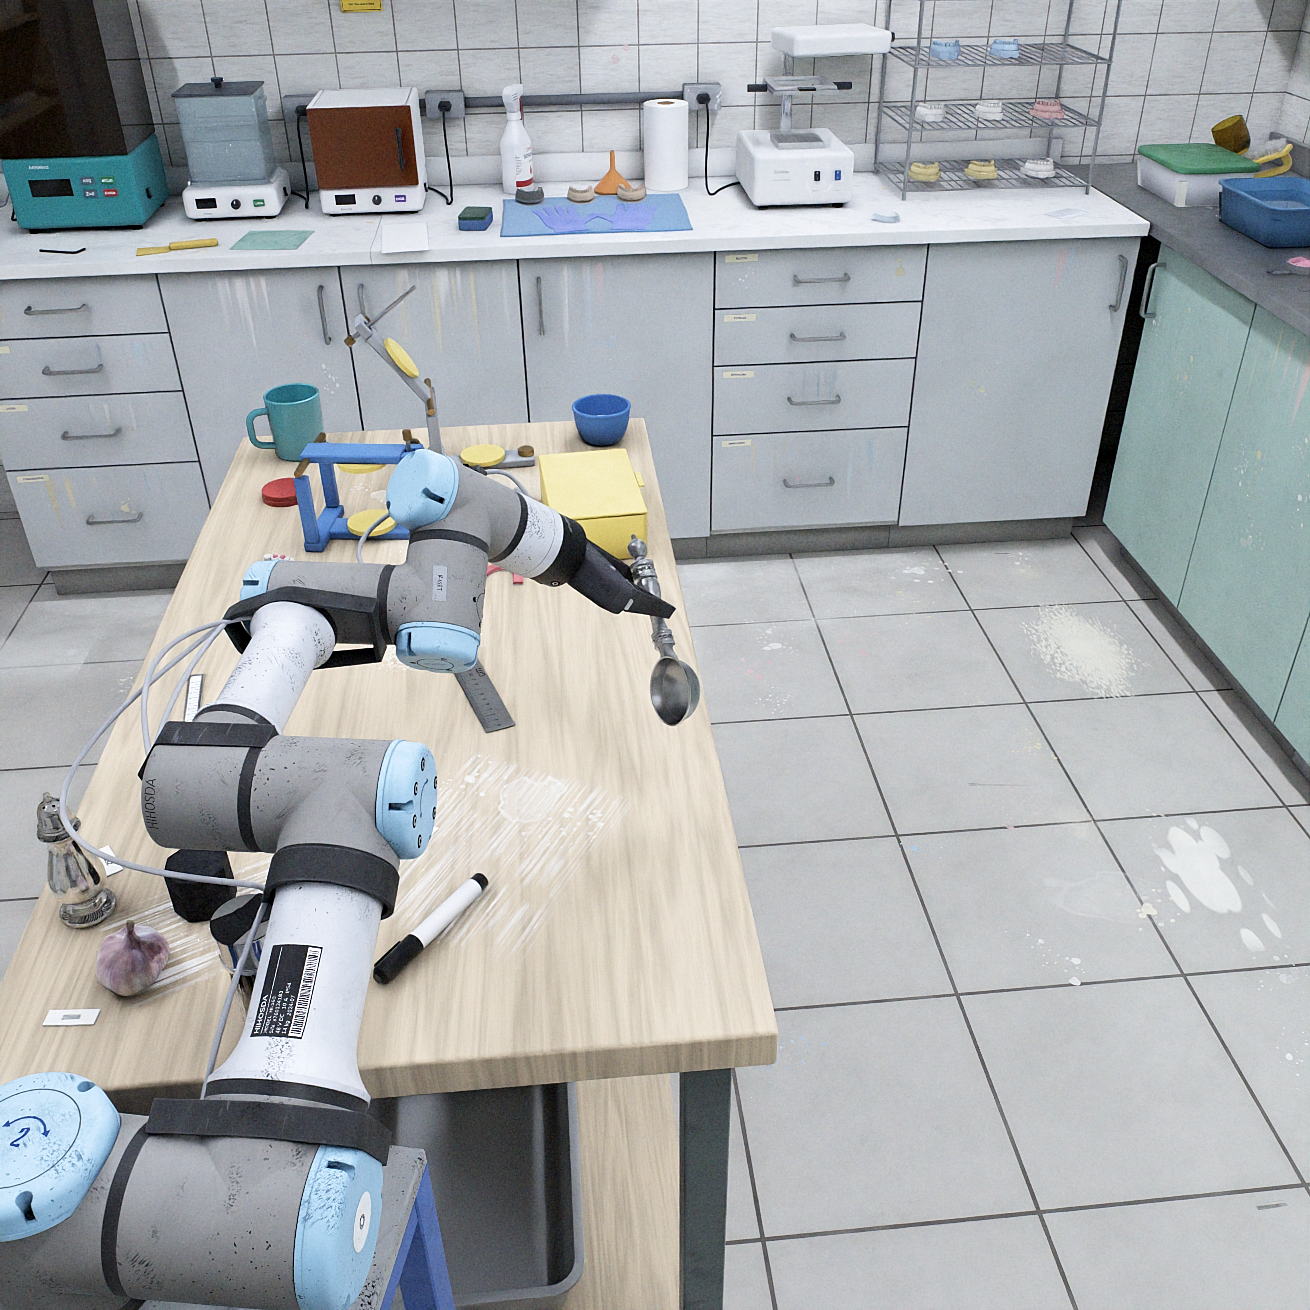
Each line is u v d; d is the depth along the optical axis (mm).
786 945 2193
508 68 3097
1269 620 2536
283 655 873
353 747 768
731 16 3080
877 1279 1686
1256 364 2524
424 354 2896
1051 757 2625
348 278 2783
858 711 2769
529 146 3099
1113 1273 1689
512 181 3116
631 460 1812
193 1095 928
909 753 2642
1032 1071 1965
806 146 2947
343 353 2877
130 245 2791
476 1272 1451
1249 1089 1932
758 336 2949
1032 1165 1827
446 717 1293
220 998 985
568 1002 978
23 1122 648
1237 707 2766
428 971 1006
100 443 2940
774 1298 1666
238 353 2853
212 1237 618
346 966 708
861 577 3260
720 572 3289
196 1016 970
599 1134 1606
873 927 2227
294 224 2922
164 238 2835
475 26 3038
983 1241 1730
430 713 1299
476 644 939
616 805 1174
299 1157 640
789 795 2532
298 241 2795
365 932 727
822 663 2928
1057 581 3233
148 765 762
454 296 2828
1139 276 3554
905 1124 1888
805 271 2873
